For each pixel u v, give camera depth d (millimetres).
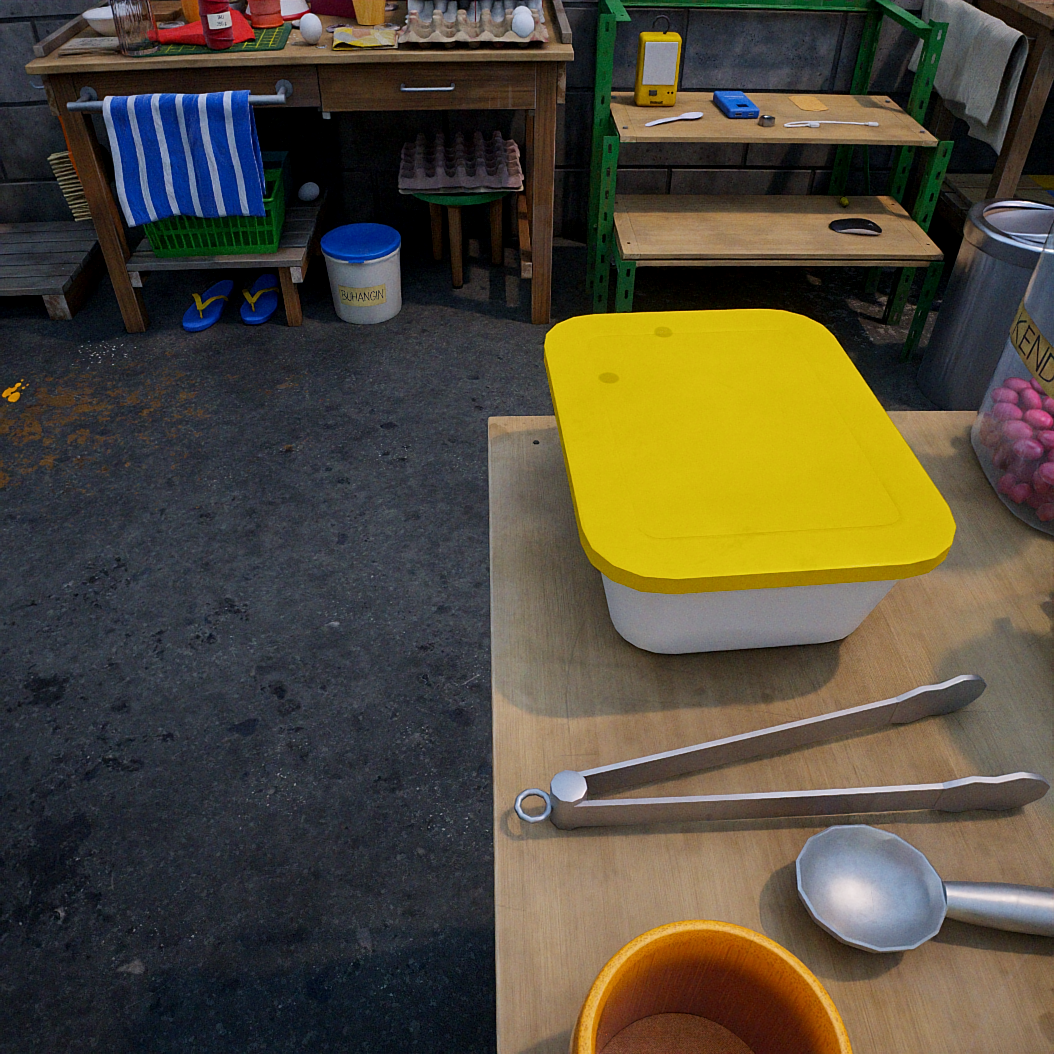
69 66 1664
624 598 396
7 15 2040
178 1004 986
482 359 2011
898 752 387
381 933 1053
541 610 449
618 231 1901
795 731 376
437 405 1875
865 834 340
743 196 2056
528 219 2357
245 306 2166
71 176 1903
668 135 1830
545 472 531
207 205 1806
